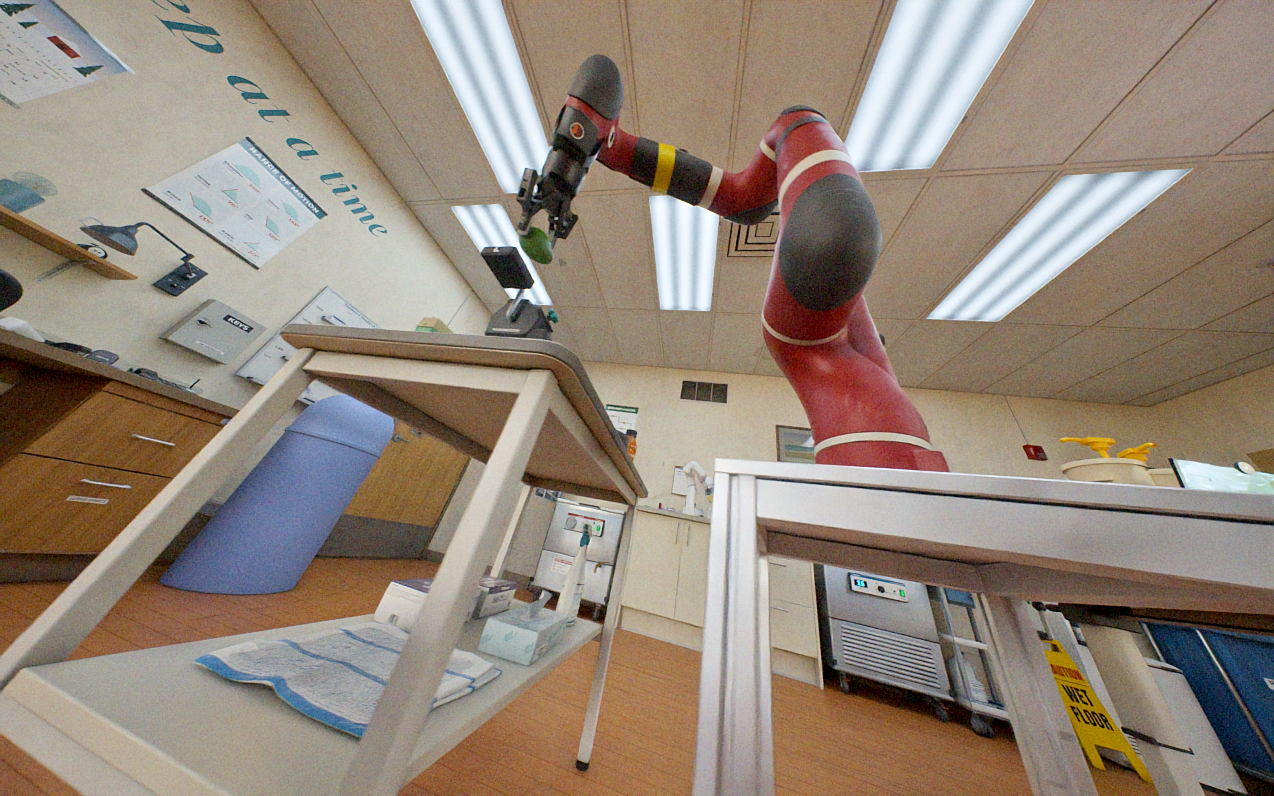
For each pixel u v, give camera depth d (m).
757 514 0.265
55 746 0.259
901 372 3.272
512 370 0.413
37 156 1.223
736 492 0.286
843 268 0.361
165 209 1.517
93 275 1.357
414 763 0.291
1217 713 1.844
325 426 1.650
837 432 0.407
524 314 0.672
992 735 1.698
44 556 1.077
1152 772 0.801
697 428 3.567
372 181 2.398
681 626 2.210
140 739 0.250
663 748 0.937
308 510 1.538
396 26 1.678
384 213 2.506
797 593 2.164
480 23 1.600
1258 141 1.427
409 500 2.971
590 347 4.051
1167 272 1.964
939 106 1.530
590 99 0.511
